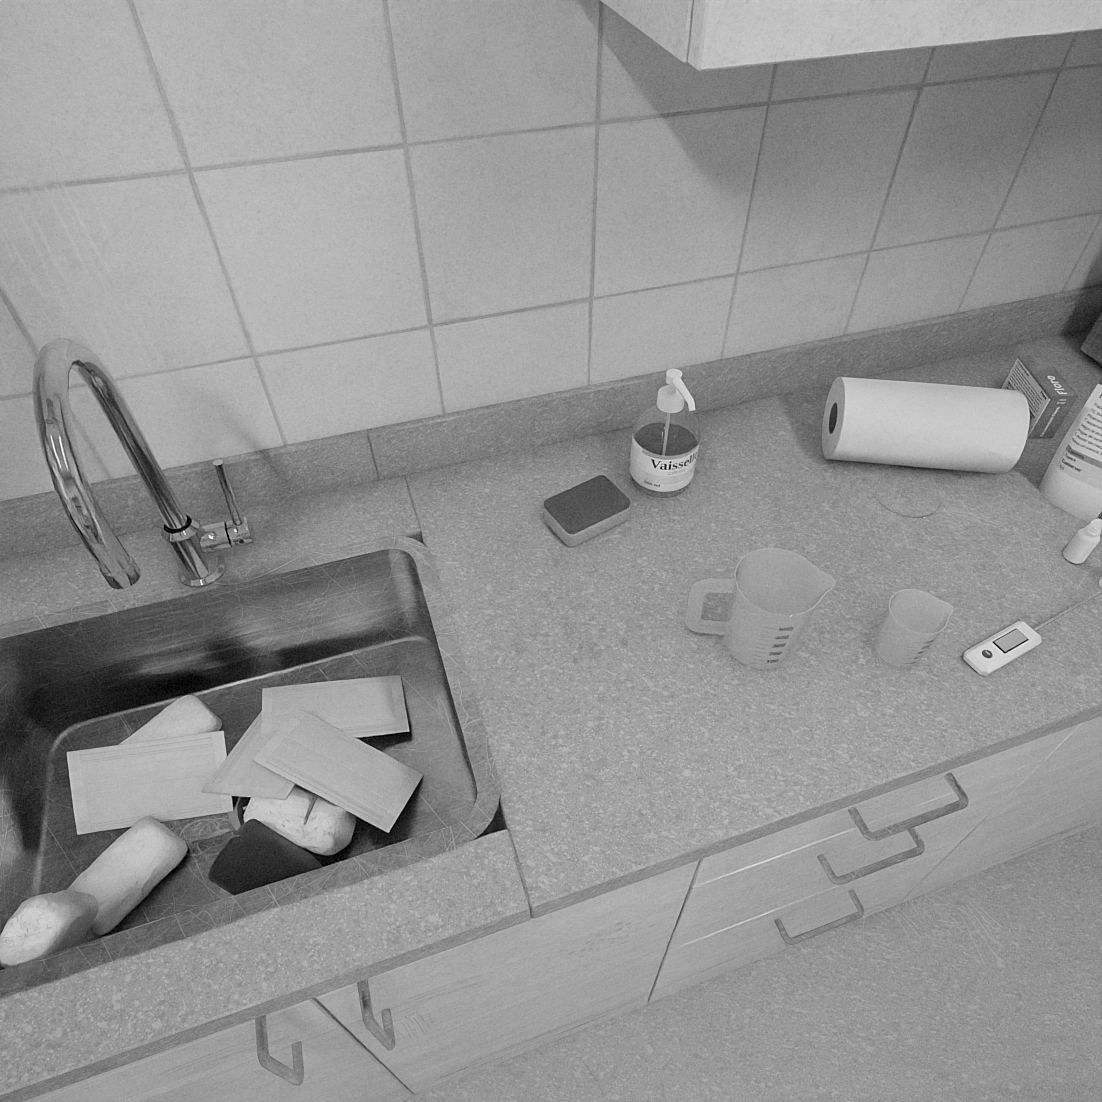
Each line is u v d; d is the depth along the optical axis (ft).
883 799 2.864
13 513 2.902
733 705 2.652
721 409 3.745
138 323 2.592
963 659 2.792
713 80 2.645
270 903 2.194
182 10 2.050
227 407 2.921
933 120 3.040
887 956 4.840
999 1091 4.379
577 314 3.139
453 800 3.058
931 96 2.961
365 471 3.310
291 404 3.002
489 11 2.282
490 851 2.306
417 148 2.488
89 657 3.011
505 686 2.689
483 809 2.387
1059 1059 4.486
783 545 3.153
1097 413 3.045
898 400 3.236
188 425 2.921
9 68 2.019
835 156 3.010
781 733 2.583
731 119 2.764
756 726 2.599
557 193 2.748
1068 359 4.070
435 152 2.514
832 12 1.561
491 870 2.269
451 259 2.794
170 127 2.228
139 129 2.206
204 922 2.158
